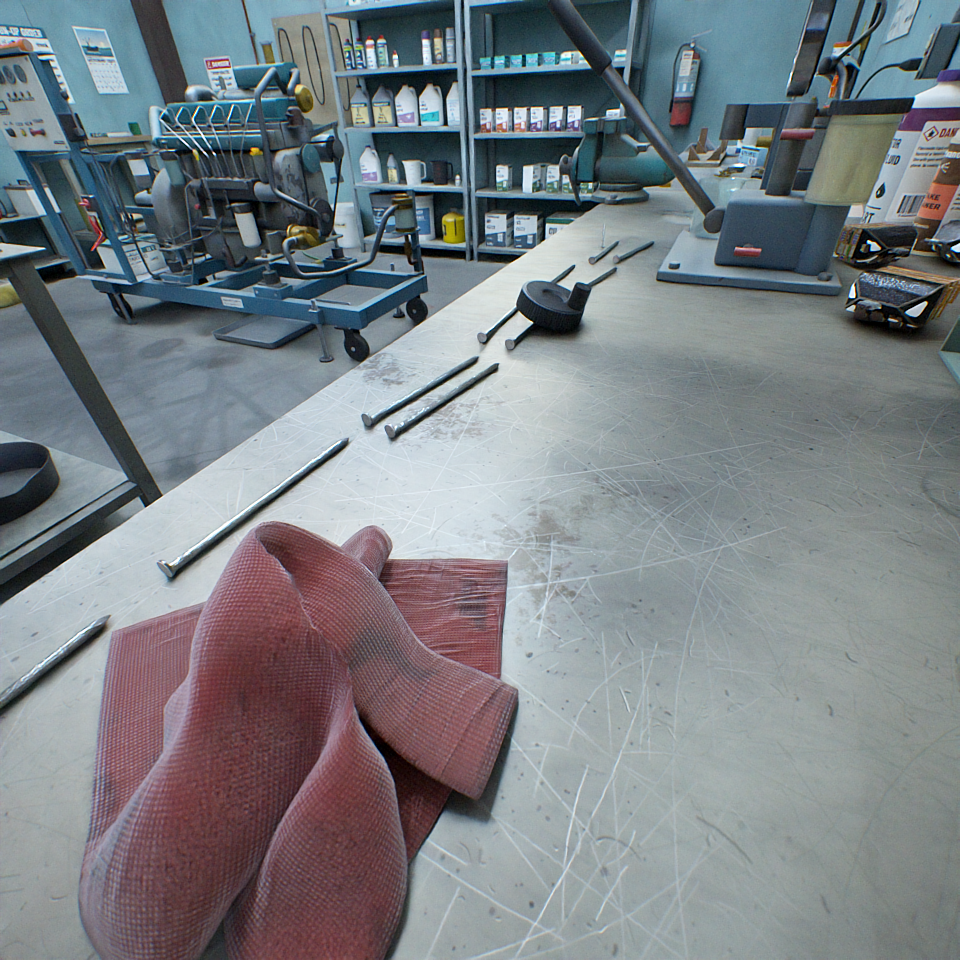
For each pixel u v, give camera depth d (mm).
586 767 195
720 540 292
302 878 154
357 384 472
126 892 140
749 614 250
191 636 248
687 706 213
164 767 152
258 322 3312
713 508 315
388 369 497
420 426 406
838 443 368
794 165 641
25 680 227
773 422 395
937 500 314
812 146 1377
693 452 365
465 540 298
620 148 1206
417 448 380
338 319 2616
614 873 168
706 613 251
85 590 276
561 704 215
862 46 2360
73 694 226
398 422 413
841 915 158
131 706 219
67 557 1591
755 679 222
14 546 1379
